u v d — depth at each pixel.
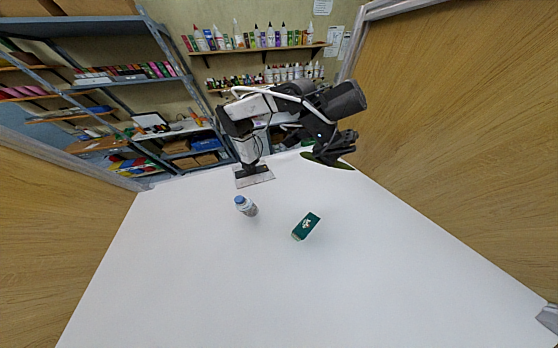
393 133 0.473
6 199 0.328
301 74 1.558
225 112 0.354
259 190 0.639
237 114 0.347
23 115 2.143
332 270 0.384
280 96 0.212
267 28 1.216
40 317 0.306
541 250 0.293
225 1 1.025
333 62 1.633
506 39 0.237
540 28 0.211
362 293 0.343
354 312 0.319
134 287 0.382
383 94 0.451
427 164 0.419
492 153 0.300
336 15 1.281
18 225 0.328
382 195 0.573
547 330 0.282
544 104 0.230
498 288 0.335
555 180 0.248
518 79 0.242
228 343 0.295
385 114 0.471
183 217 0.551
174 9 0.988
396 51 0.377
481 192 0.339
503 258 0.351
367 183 0.630
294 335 0.298
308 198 0.585
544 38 0.211
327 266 0.392
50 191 0.401
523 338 0.276
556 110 0.224
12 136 0.355
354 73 0.513
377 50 0.416
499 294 0.327
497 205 0.324
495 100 0.270
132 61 1.142
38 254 0.338
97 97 1.268
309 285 0.362
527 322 0.292
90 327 0.327
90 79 0.982
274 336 0.299
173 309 0.343
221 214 0.550
